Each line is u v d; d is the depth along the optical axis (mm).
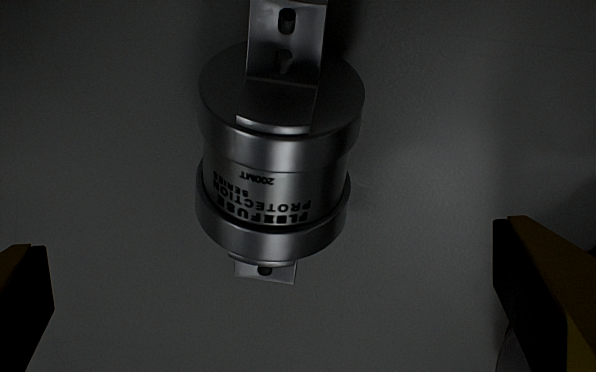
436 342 246
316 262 233
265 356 257
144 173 221
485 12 186
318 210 189
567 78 193
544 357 114
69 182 225
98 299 250
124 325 255
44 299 139
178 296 246
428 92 199
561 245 130
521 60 192
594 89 194
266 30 174
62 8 196
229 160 181
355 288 237
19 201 231
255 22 173
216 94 180
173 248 235
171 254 237
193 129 212
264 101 176
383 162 212
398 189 216
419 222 221
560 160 206
